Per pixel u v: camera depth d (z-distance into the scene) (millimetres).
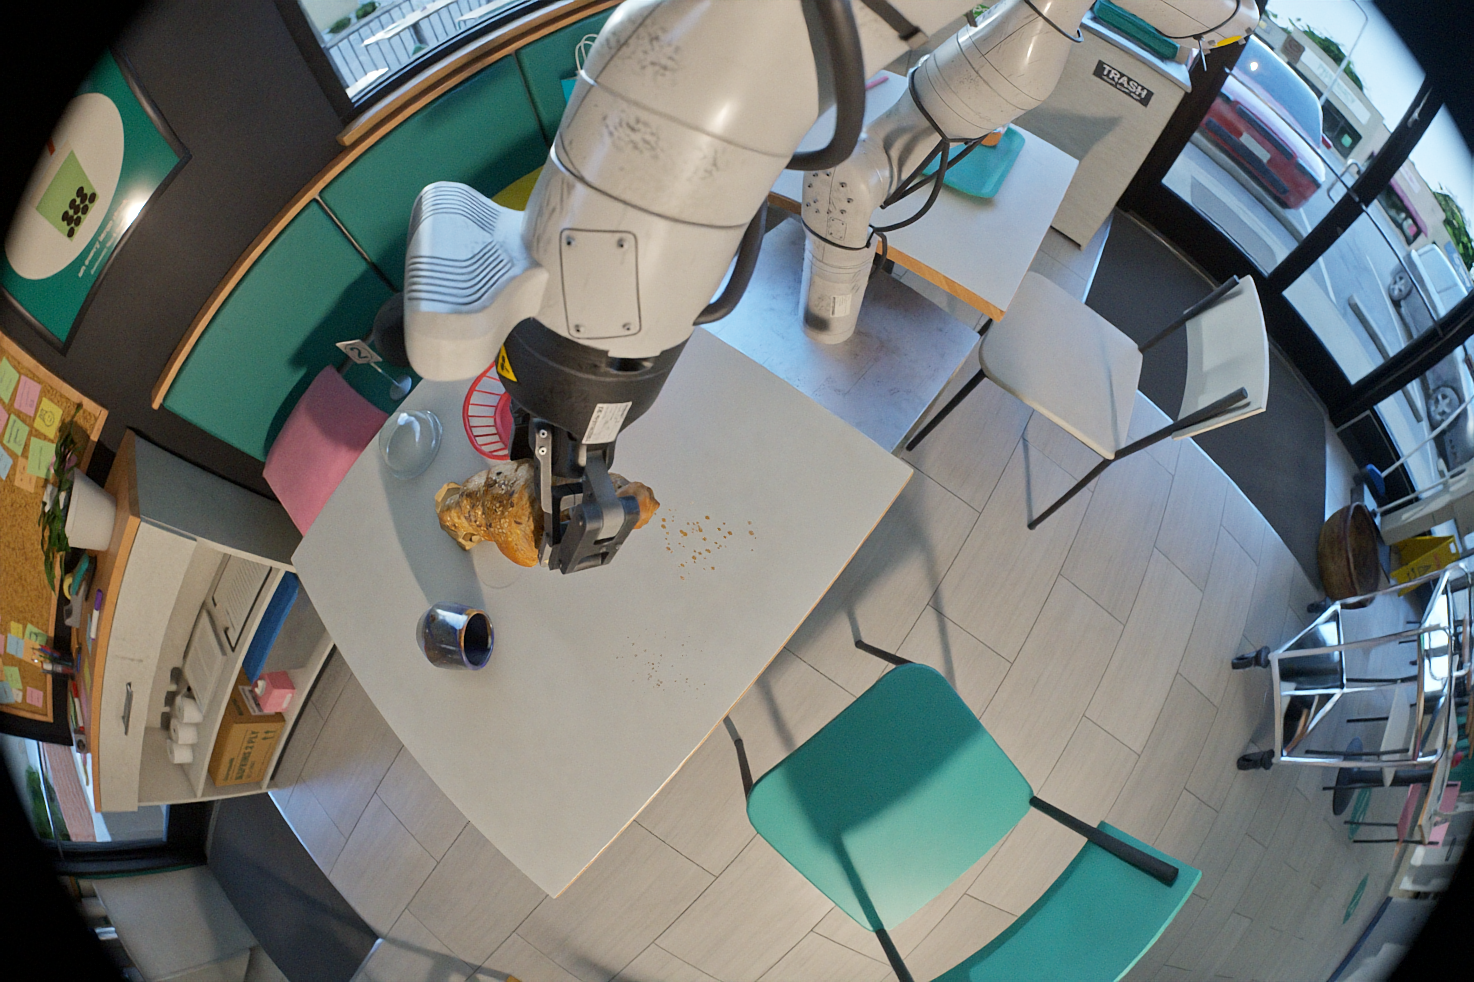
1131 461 1315
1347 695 961
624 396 171
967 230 638
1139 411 1371
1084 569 1215
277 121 419
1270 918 659
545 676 457
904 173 446
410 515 509
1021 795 650
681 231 119
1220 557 1208
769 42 74
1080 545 1236
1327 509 1248
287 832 915
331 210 665
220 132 308
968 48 237
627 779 426
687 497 513
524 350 150
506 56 739
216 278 511
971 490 1288
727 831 1032
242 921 668
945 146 336
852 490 514
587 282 126
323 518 508
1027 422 1353
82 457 280
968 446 1328
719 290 758
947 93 282
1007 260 621
